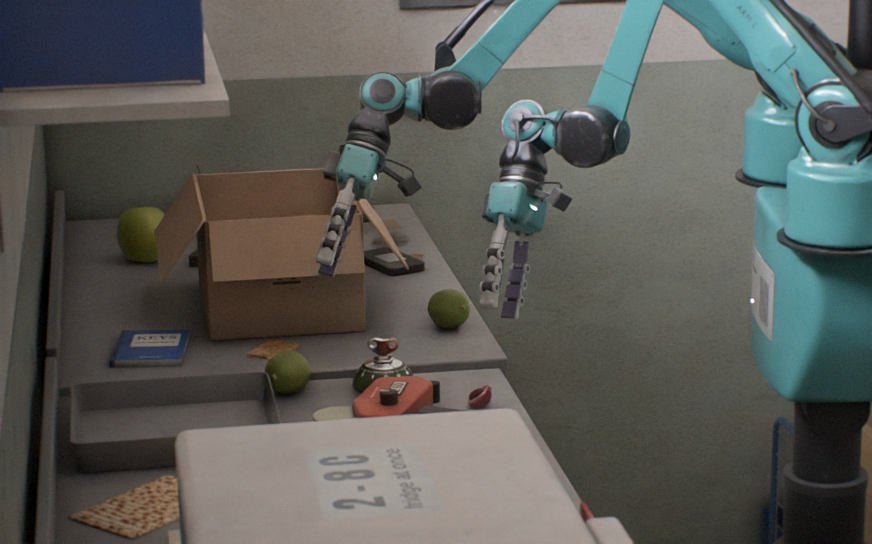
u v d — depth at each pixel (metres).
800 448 2.963
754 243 2.966
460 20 3.912
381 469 1.761
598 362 4.155
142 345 3.082
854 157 2.623
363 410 2.695
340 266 3.081
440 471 1.755
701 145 4.061
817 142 2.633
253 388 2.852
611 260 4.098
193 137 3.889
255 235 3.080
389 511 1.670
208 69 2.248
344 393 2.893
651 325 4.151
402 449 1.806
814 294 2.718
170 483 2.564
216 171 3.914
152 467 2.620
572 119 2.824
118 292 3.396
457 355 3.052
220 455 1.799
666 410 4.209
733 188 4.097
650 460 4.235
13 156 2.642
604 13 3.954
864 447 3.869
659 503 4.266
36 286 3.092
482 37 2.991
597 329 4.134
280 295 3.129
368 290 3.388
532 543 1.605
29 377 2.689
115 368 3.014
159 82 2.155
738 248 4.135
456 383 2.929
